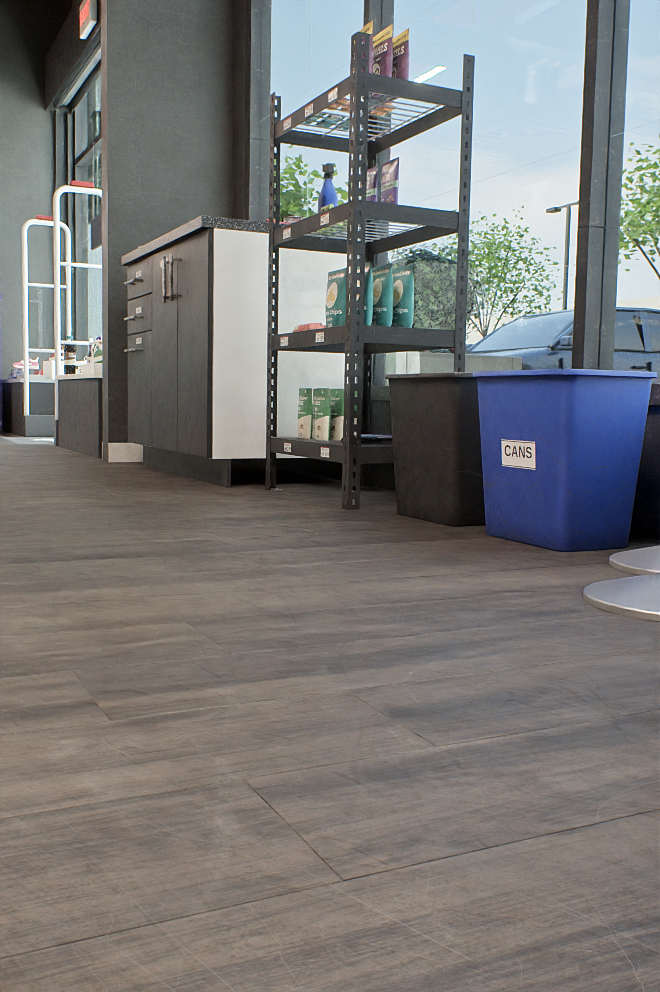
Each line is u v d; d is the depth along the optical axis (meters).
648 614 1.390
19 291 7.903
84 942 0.543
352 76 2.622
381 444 2.842
